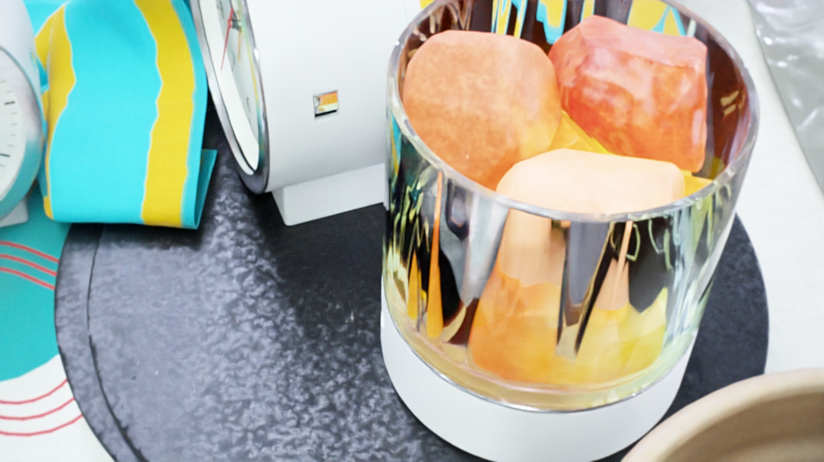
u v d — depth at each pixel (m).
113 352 0.341
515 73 0.280
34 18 0.451
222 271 0.362
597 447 0.316
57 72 0.400
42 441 0.343
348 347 0.345
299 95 0.323
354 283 0.361
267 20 0.313
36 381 0.357
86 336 0.349
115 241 0.369
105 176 0.366
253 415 0.329
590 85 0.285
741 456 0.249
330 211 0.377
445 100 0.281
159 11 0.381
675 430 0.232
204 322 0.350
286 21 0.315
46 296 0.380
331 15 0.318
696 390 0.338
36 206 0.407
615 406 0.303
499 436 0.311
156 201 0.365
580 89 0.286
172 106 0.381
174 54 0.386
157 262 0.364
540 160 0.273
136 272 0.361
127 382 0.335
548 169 0.269
